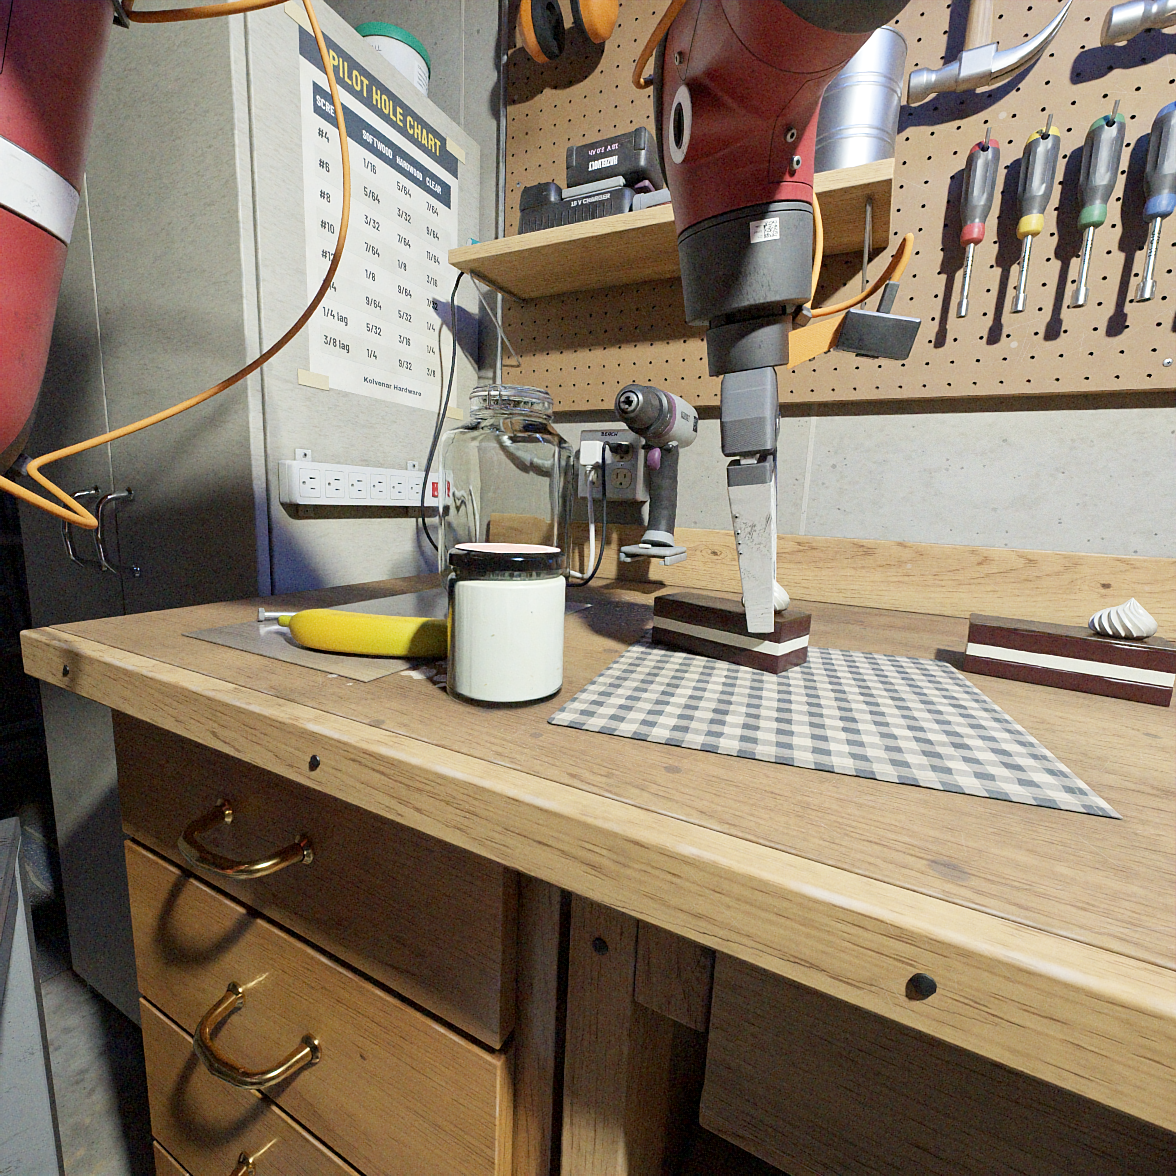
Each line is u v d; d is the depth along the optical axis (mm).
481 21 913
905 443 715
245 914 430
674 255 724
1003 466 672
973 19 583
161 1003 515
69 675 423
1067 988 156
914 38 641
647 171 692
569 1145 316
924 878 194
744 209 320
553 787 245
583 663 431
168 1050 521
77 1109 919
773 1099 245
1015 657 432
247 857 419
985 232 633
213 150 619
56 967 1172
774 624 414
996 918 177
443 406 923
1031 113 603
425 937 339
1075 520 648
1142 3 522
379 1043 373
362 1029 379
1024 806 245
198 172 635
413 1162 372
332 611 424
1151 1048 149
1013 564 659
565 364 891
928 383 675
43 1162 467
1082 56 580
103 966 1032
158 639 446
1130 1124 187
